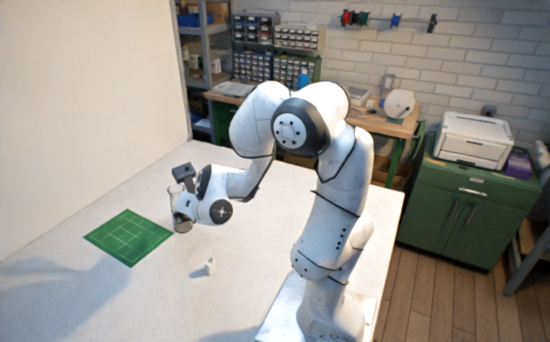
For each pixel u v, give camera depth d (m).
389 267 2.156
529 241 2.065
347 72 2.373
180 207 0.937
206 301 1.031
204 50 2.373
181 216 1.013
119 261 1.169
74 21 1.174
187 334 0.938
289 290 1.053
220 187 0.862
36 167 1.189
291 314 0.980
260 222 1.353
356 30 2.200
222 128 2.556
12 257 1.181
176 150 1.882
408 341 1.729
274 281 1.099
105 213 1.396
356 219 0.676
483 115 2.062
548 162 1.697
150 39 1.514
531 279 2.081
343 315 0.868
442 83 2.121
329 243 0.683
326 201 0.660
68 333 0.937
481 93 2.048
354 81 2.382
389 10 2.051
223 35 2.697
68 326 0.956
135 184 1.585
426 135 2.339
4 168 1.092
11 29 1.005
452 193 1.896
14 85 1.054
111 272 1.126
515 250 2.023
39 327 0.952
